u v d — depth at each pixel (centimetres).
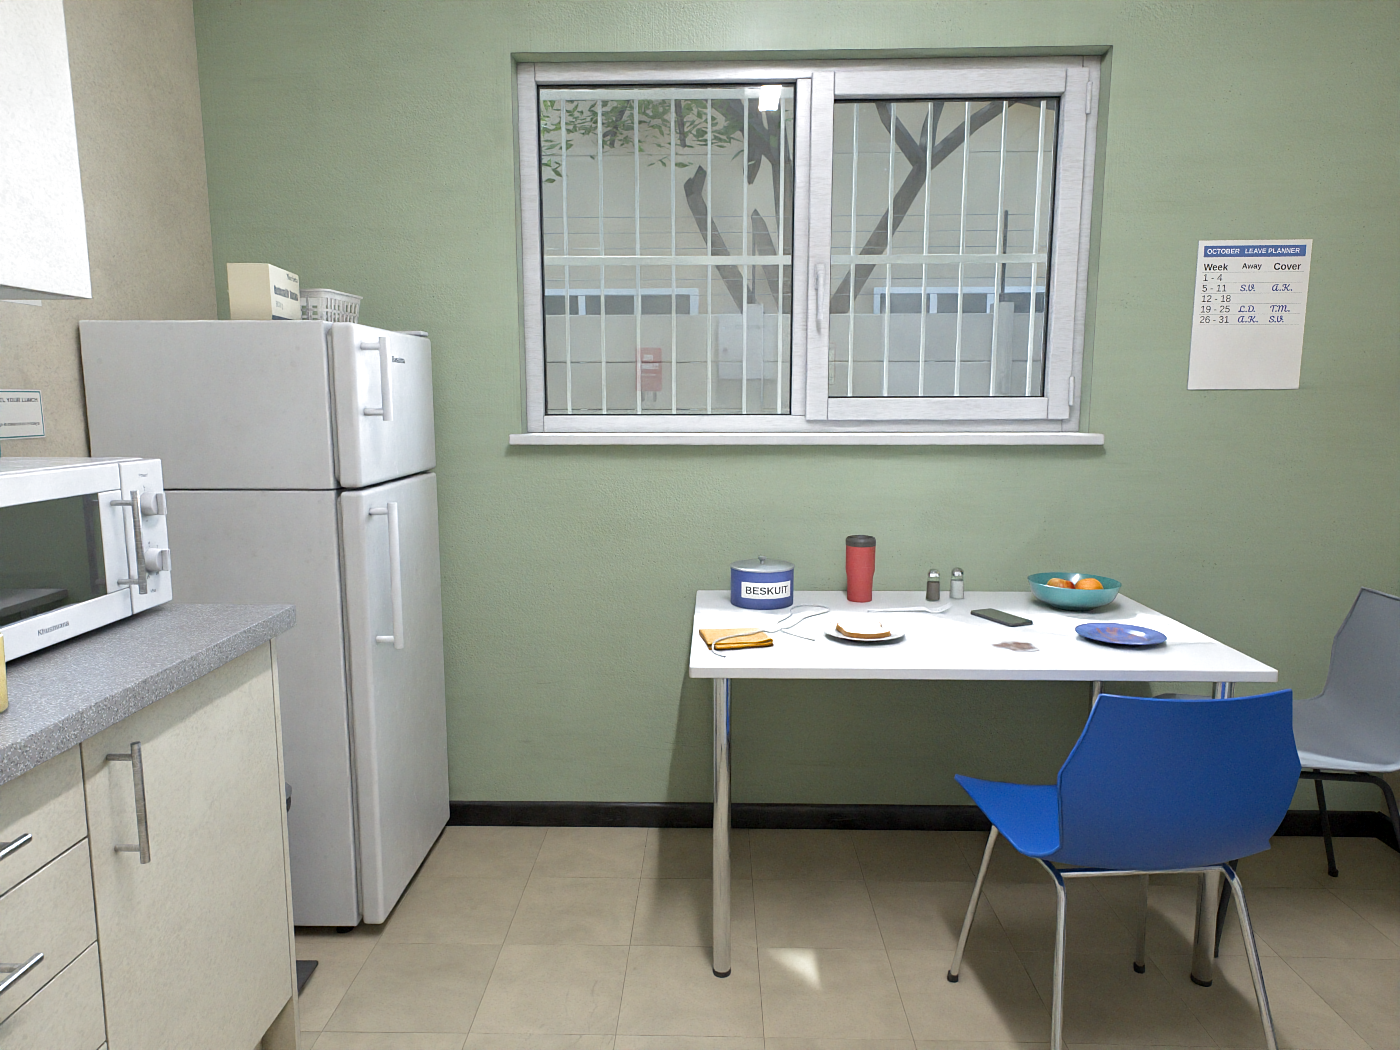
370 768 210.7
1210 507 256.8
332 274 253.7
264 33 245.4
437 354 256.0
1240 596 260.1
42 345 190.2
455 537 263.2
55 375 193.9
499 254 251.8
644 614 265.0
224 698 149.7
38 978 109.5
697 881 242.6
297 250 253.0
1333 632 260.9
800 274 256.9
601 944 215.0
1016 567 260.5
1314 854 257.8
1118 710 147.4
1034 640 207.8
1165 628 218.5
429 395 249.2
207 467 201.9
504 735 271.2
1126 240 247.4
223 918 149.8
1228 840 155.5
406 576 231.0
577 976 203.3
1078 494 257.2
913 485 258.0
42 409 189.7
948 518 259.0
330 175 250.0
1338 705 232.4
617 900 233.6
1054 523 258.5
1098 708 148.0
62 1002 113.5
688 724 269.3
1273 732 150.9
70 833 114.5
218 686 147.9
